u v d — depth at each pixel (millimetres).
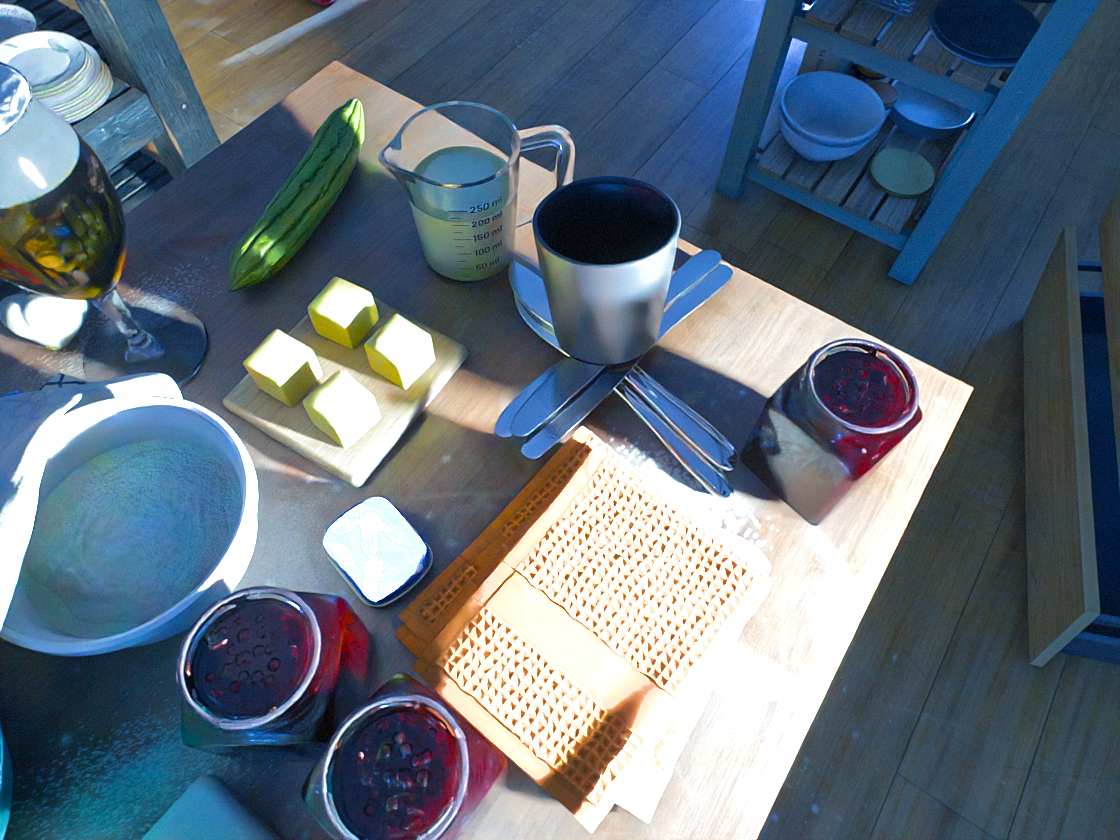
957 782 1273
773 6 1500
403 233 577
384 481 476
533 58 2167
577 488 448
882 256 1840
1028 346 1673
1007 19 1465
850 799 1255
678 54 2196
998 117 1410
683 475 484
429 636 410
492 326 537
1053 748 1305
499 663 398
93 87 1295
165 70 1357
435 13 2253
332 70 667
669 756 389
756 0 2334
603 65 2162
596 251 515
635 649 404
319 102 646
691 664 400
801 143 1719
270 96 2052
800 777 1268
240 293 544
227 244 566
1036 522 1440
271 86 2071
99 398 424
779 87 2137
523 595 416
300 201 545
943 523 1501
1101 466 1474
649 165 1970
